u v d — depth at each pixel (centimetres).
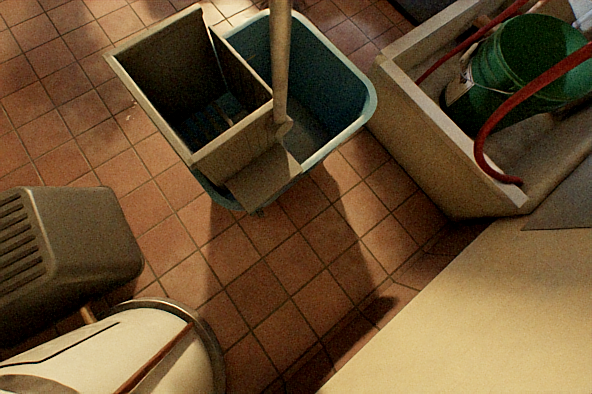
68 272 54.2
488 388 32.8
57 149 84.0
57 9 99.5
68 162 82.9
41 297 54.2
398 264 79.3
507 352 35.2
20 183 80.3
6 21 96.8
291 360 70.6
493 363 35.2
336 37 102.7
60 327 70.0
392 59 69.4
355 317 74.5
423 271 71.0
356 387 49.2
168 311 72.2
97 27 98.1
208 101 56.3
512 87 63.9
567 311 34.6
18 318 56.5
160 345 52.9
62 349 41.3
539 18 69.4
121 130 86.9
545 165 67.7
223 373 66.7
